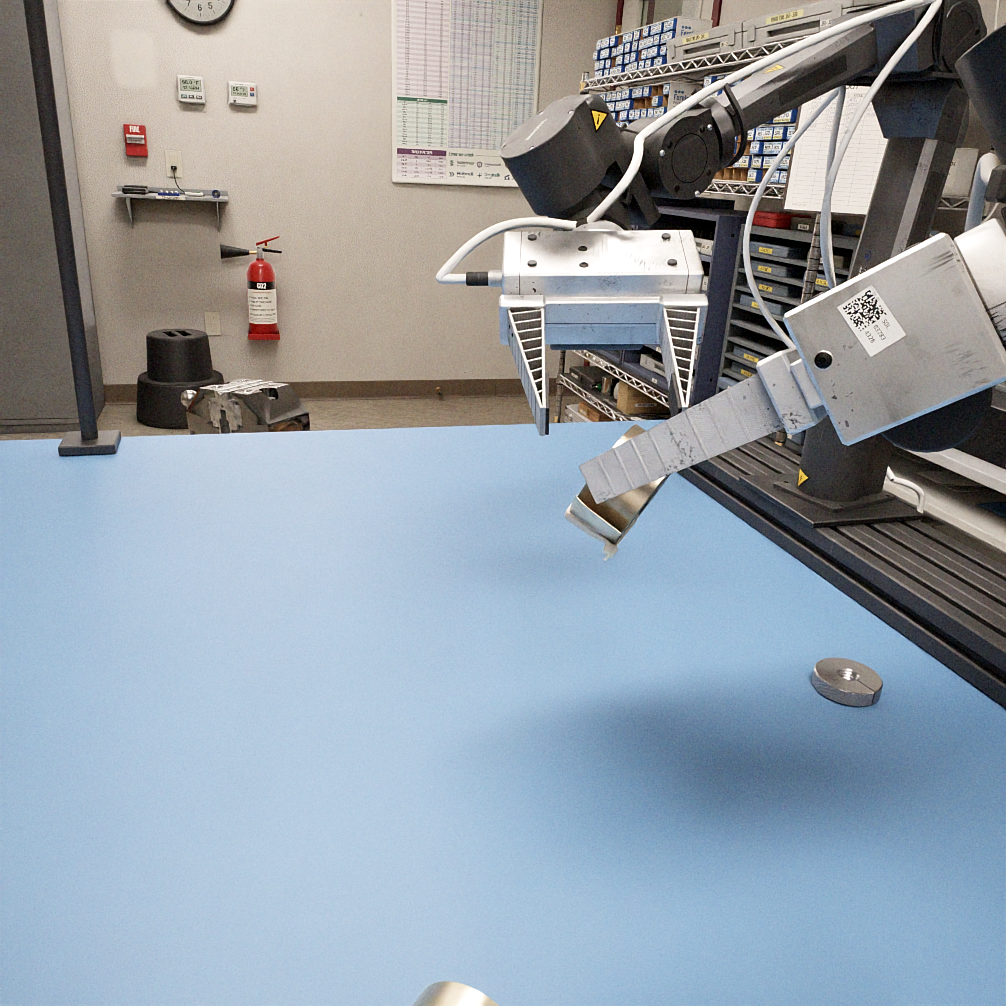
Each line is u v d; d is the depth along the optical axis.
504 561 0.774
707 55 2.264
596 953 0.391
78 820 0.449
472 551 0.790
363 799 0.476
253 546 0.773
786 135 2.002
